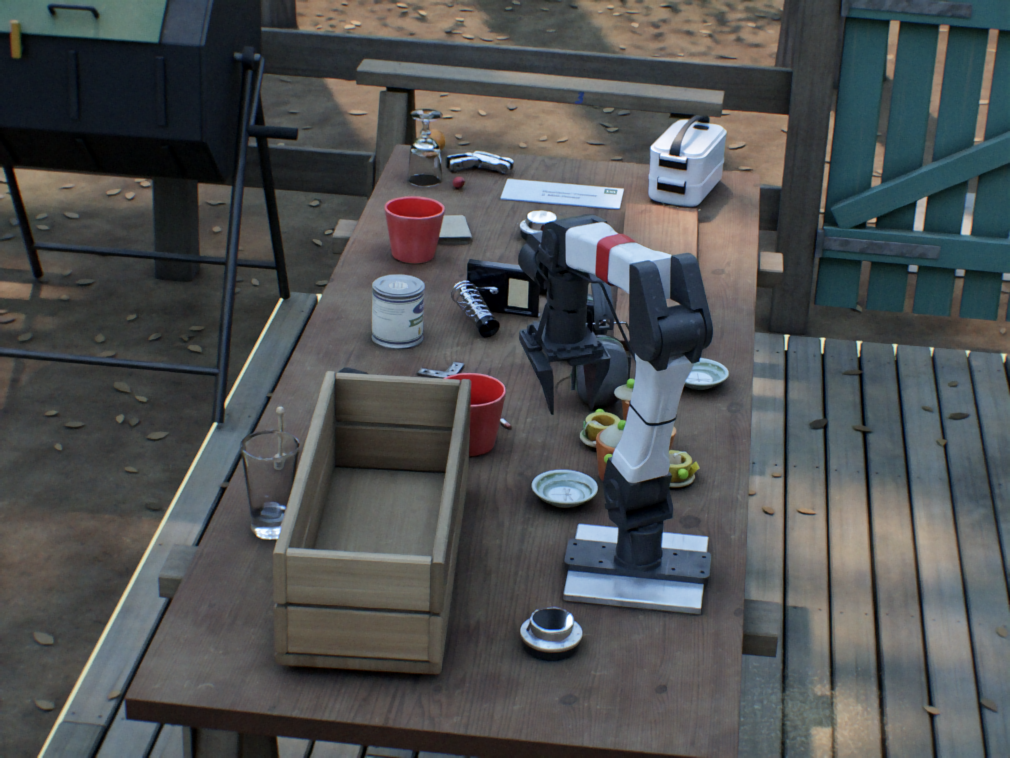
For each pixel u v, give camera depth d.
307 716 2.553
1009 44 5.099
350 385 2.991
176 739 3.753
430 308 3.638
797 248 5.346
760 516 4.590
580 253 2.811
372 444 3.032
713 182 4.190
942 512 4.644
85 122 4.620
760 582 4.344
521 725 2.560
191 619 2.729
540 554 2.924
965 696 4.004
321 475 2.889
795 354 5.339
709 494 3.102
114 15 4.538
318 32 5.331
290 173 5.497
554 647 2.679
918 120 5.206
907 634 4.193
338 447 3.035
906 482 4.766
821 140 5.215
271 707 2.565
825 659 4.099
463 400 2.940
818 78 5.146
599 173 4.267
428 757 3.749
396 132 4.912
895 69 5.155
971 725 3.919
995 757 3.831
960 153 5.210
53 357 4.829
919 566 4.439
